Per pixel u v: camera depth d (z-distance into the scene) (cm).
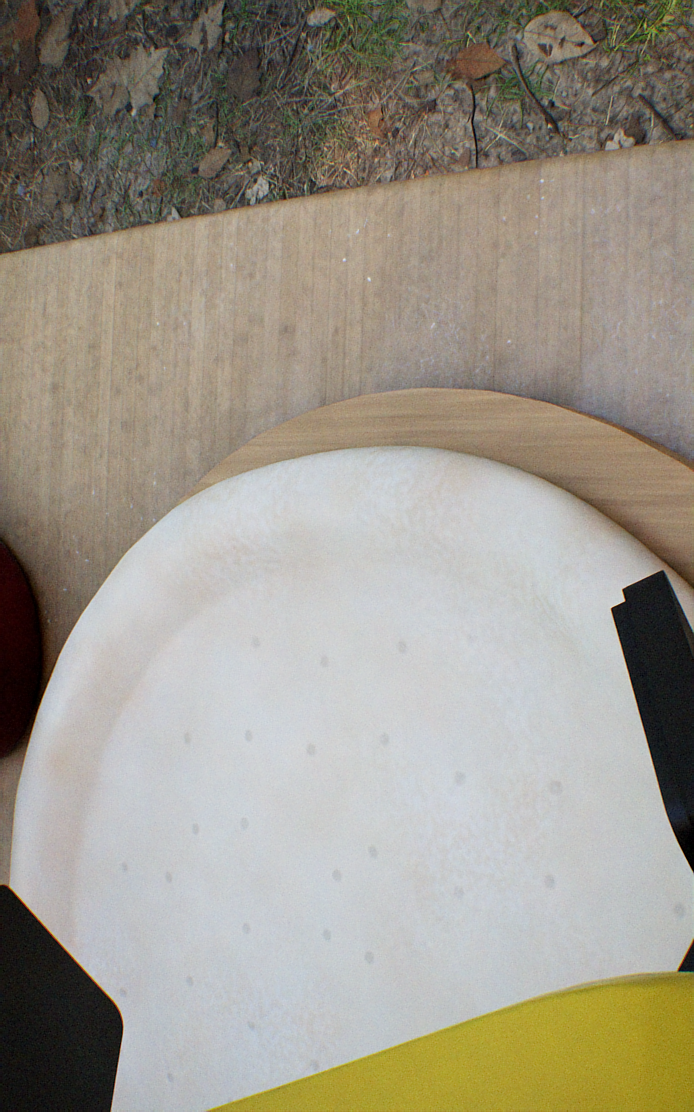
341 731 33.4
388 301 34.0
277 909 34.8
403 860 32.0
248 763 35.4
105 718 38.4
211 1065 36.6
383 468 30.7
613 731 28.0
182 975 37.3
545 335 31.0
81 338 42.0
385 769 32.3
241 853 35.6
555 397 30.8
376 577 32.2
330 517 31.7
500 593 29.7
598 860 28.6
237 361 37.5
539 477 29.1
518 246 31.4
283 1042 34.7
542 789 29.4
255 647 35.2
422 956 31.8
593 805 28.5
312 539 32.5
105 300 41.2
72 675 38.1
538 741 29.5
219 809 36.1
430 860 31.5
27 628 42.6
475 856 30.6
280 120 154.7
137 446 40.2
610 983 9.4
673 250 28.8
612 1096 8.6
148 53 170.0
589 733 28.5
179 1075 37.6
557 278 30.7
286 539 33.0
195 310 38.6
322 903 33.8
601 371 30.0
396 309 33.8
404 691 31.9
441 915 31.4
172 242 39.2
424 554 30.7
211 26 162.3
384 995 32.5
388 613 32.2
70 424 42.4
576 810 28.8
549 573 27.9
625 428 29.3
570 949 28.9
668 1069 8.5
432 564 30.8
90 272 41.7
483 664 30.5
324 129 150.3
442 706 31.3
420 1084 9.4
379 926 32.6
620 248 29.6
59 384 42.8
